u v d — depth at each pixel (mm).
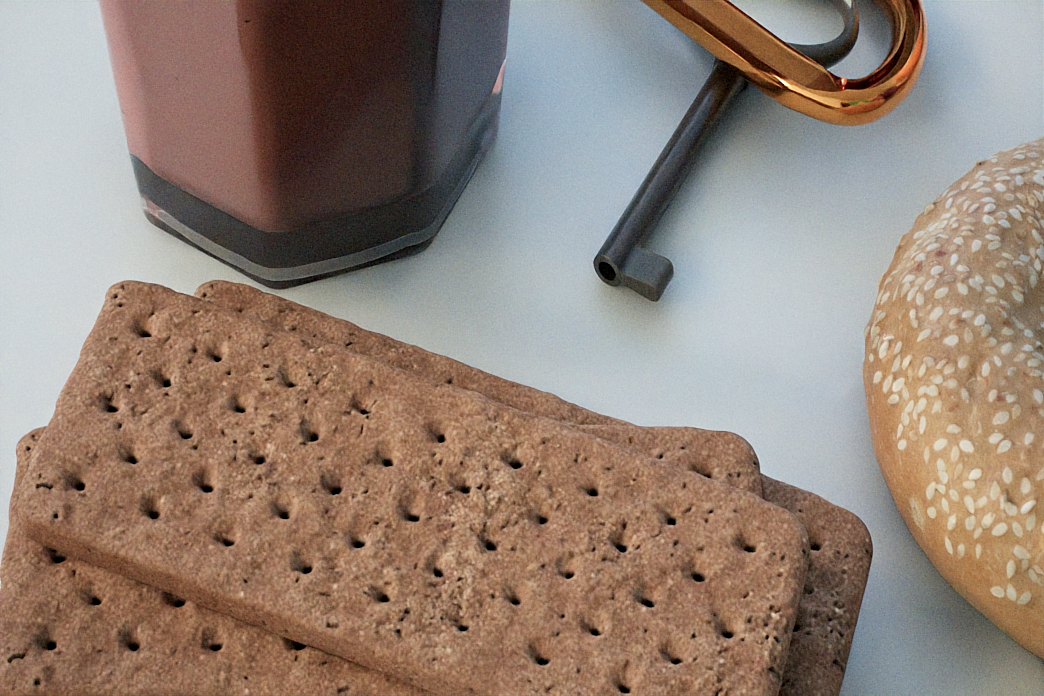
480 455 345
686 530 339
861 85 407
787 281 400
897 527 372
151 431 346
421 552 336
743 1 437
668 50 429
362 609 331
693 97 423
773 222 407
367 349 369
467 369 367
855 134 419
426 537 338
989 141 418
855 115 405
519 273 399
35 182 409
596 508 341
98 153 413
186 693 329
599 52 429
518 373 387
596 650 328
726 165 414
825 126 420
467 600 332
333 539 337
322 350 355
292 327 370
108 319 358
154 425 347
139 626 335
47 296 395
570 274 399
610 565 336
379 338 370
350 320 393
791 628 333
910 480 358
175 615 336
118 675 330
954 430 353
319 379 352
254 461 345
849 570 348
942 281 365
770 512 342
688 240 404
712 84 415
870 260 402
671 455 352
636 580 335
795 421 383
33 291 395
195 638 334
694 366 389
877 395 367
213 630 335
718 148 416
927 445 355
